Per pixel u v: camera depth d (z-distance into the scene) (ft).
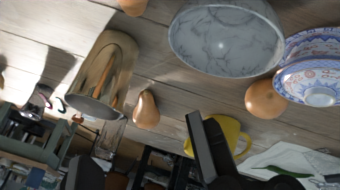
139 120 2.126
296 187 0.284
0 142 7.452
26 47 1.958
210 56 1.242
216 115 2.100
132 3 0.968
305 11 1.056
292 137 2.121
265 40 1.115
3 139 7.495
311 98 1.051
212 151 0.373
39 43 1.854
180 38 1.159
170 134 2.861
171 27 1.012
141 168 11.896
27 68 2.298
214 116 2.104
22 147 7.501
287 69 1.037
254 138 2.345
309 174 2.753
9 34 1.853
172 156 13.585
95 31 1.552
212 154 0.370
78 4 1.381
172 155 13.405
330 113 1.664
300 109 1.716
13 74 2.512
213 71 1.228
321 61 0.945
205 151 0.362
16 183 22.244
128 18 1.374
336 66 0.933
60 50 1.863
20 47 1.983
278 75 1.086
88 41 1.666
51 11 1.494
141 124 2.138
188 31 1.176
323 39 1.004
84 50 1.777
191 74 1.690
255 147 2.534
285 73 1.050
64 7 1.432
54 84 2.463
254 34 1.153
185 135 2.761
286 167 2.806
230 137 2.031
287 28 1.156
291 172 2.725
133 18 1.364
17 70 2.398
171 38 1.090
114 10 1.348
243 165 3.150
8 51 2.098
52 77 2.329
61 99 2.786
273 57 1.067
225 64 1.232
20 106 14.093
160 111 2.366
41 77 2.395
